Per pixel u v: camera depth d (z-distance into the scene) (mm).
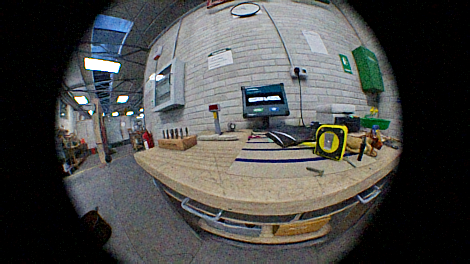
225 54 612
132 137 2787
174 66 636
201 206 187
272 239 251
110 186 528
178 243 283
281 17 343
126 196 561
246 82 615
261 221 134
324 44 279
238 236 327
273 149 226
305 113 505
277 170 132
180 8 778
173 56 783
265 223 134
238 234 343
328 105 273
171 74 660
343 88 314
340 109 213
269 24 417
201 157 226
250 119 651
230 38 566
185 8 838
